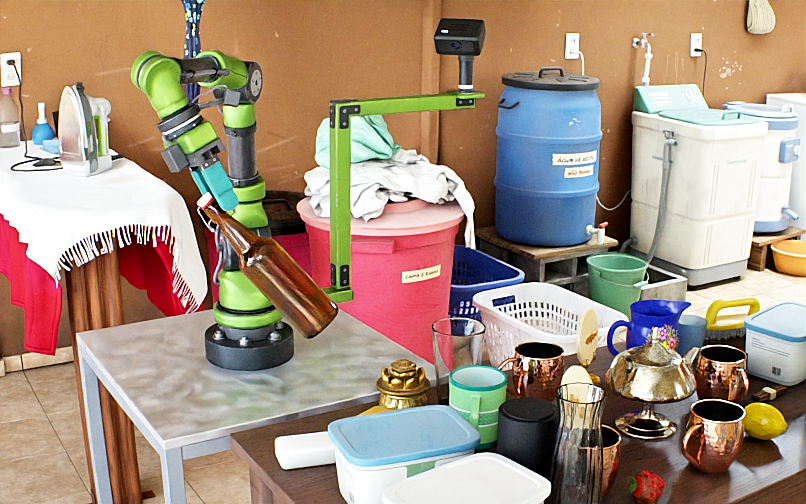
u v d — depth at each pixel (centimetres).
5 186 279.8
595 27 479.2
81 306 259.8
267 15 391.5
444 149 451.7
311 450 150.1
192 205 395.7
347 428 141.3
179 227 263.1
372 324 327.3
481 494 124.2
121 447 277.2
